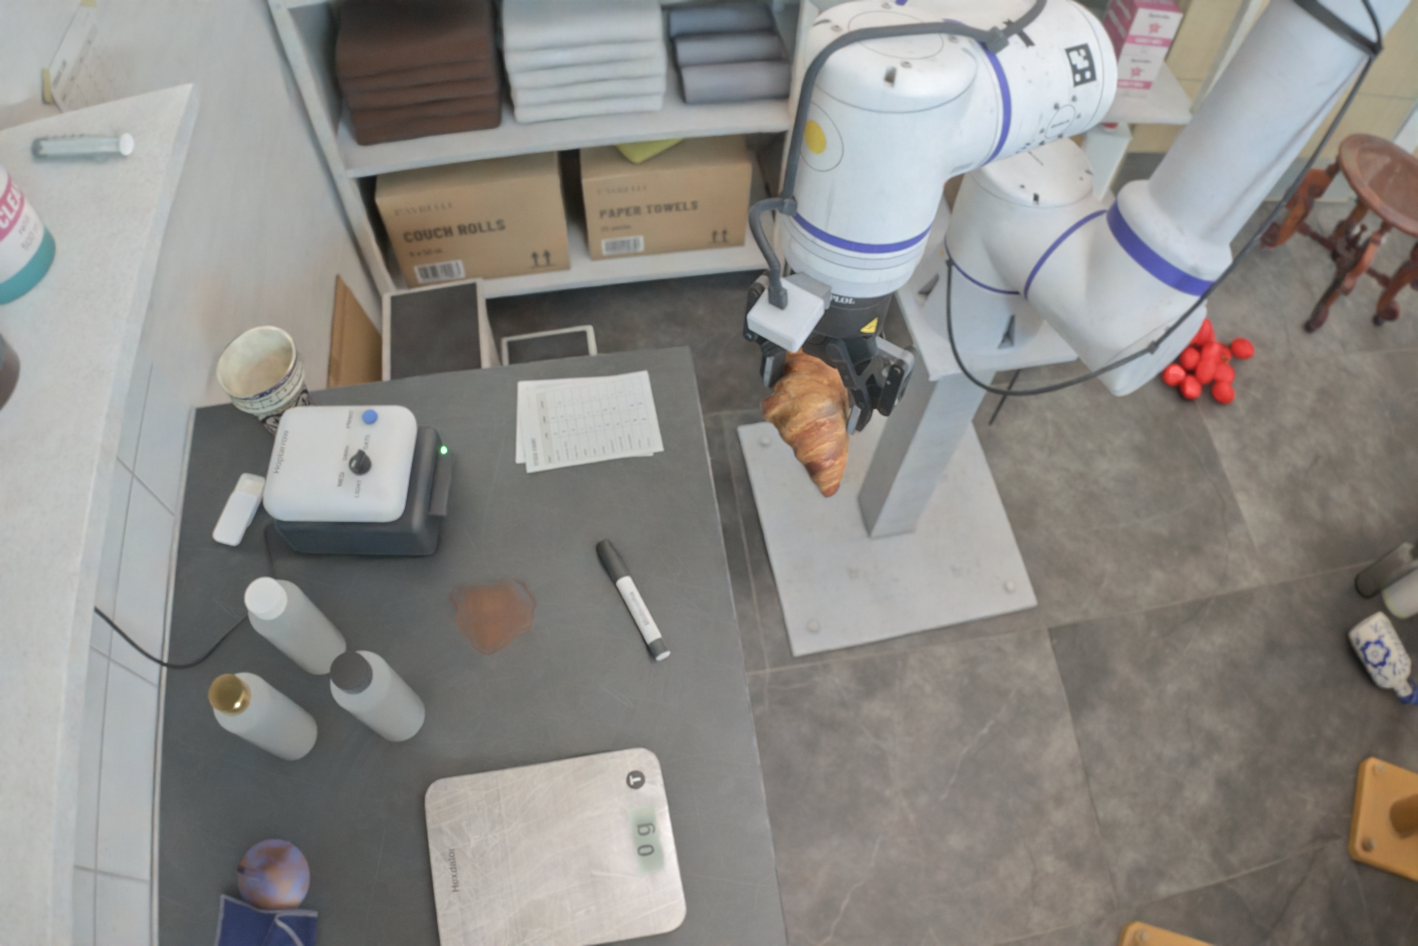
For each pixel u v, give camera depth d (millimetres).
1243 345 2123
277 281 1398
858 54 467
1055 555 1918
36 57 713
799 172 547
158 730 847
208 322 1117
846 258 567
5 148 598
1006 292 1176
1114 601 1867
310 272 1576
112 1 856
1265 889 1569
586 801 811
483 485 979
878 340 669
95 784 719
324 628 904
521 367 1050
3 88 663
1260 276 2308
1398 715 1722
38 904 357
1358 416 2094
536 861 785
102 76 837
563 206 2029
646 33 1568
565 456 994
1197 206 880
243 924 765
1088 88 539
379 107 1626
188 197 1069
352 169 1682
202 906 771
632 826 800
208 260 1127
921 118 477
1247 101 789
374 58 1531
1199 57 1948
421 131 1690
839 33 479
